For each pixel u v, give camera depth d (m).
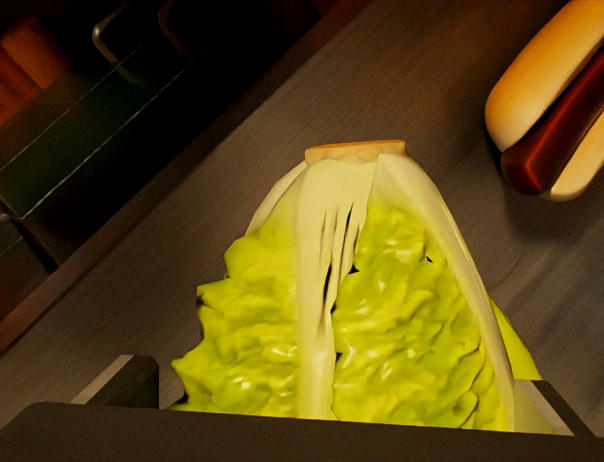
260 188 0.307
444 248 0.176
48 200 0.503
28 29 1.088
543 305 0.390
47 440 0.106
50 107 0.840
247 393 0.167
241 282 0.178
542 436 0.113
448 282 0.174
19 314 0.292
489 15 0.345
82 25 1.121
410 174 0.177
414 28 0.328
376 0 0.318
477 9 0.342
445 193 0.350
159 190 0.299
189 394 0.181
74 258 0.302
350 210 0.172
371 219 0.169
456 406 0.166
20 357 0.274
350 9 0.324
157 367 0.178
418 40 0.330
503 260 0.373
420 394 0.161
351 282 0.164
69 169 0.535
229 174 0.300
